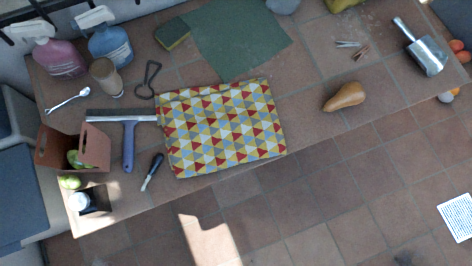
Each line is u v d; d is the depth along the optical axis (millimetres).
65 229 1495
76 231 845
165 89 949
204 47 984
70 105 933
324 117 933
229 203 1735
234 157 882
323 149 1817
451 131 1853
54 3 731
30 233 971
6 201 994
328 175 1780
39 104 932
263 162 898
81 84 950
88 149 712
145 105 936
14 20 734
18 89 1157
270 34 998
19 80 1103
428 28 1012
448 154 1819
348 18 1017
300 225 1711
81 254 1661
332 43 994
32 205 992
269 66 972
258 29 1002
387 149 1822
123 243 1677
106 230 1692
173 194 872
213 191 1751
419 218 1728
